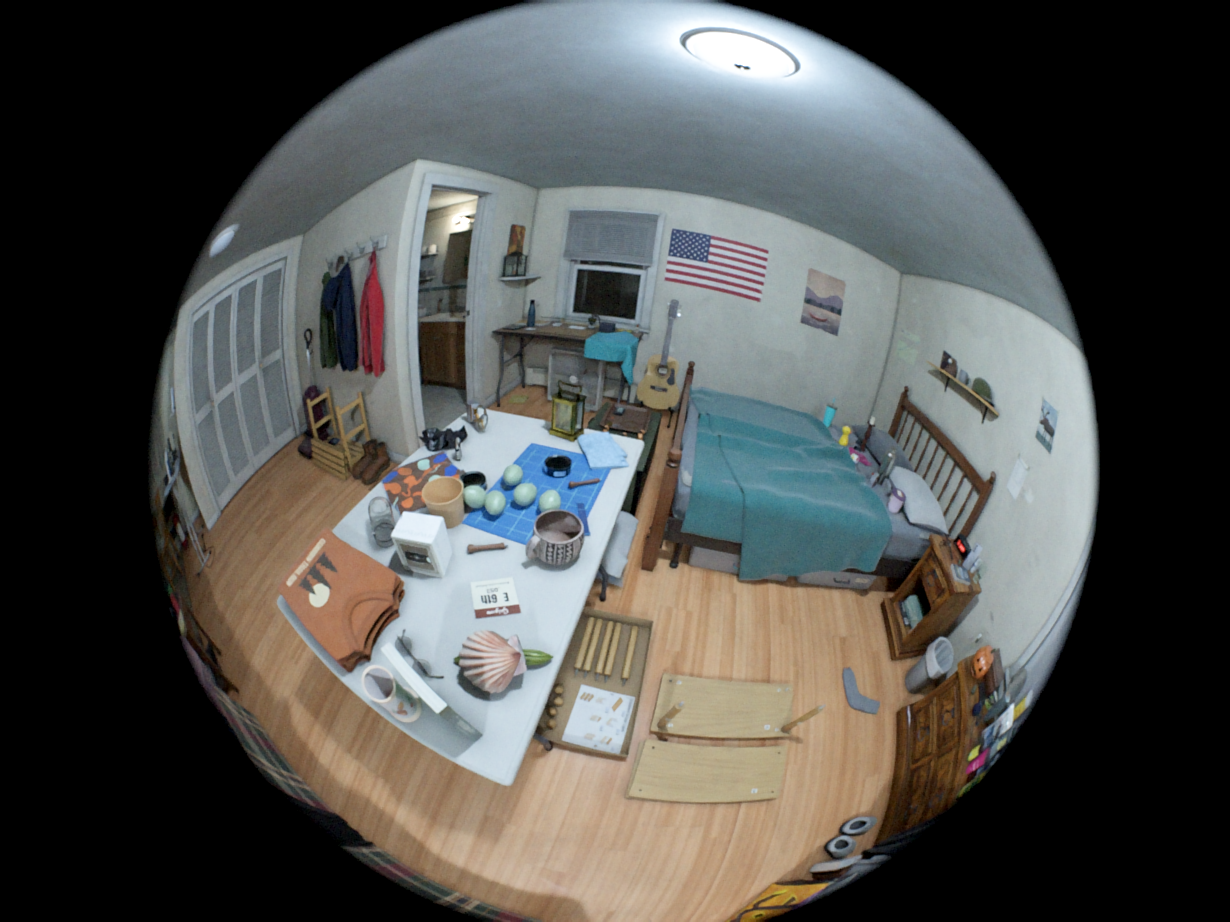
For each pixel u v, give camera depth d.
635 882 0.302
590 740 0.954
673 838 0.544
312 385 1.961
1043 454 0.415
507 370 3.330
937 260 1.068
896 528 1.388
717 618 1.523
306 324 1.757
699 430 1.978
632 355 2.733
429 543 0.628
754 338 2.938
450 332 3.030
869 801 0.405
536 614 0.661
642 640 1.391
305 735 0.385
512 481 0.960
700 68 0.327
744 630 1.463
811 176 1.052
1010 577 0.598
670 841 0.530
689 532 1.624
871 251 1.971
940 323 1.547
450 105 0.462
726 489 1.523
